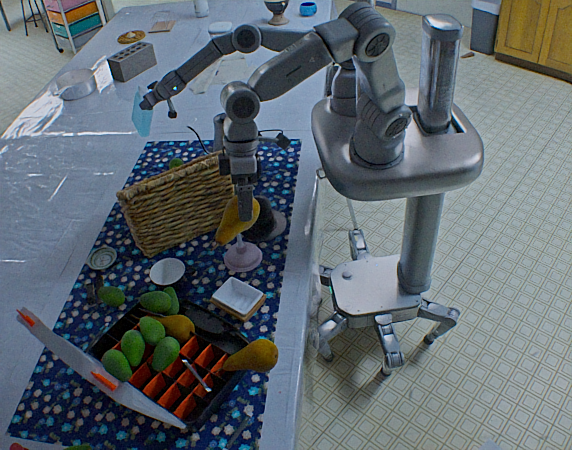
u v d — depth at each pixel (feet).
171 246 5.053
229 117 3.005
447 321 6.179
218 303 4.379
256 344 3.656
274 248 4.991
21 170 6.441
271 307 4.454
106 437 3.612
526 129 10.456
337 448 5.804
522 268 7.618
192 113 7.105
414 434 5.841
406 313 6.303
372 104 3.964
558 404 5.891
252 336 4.238
